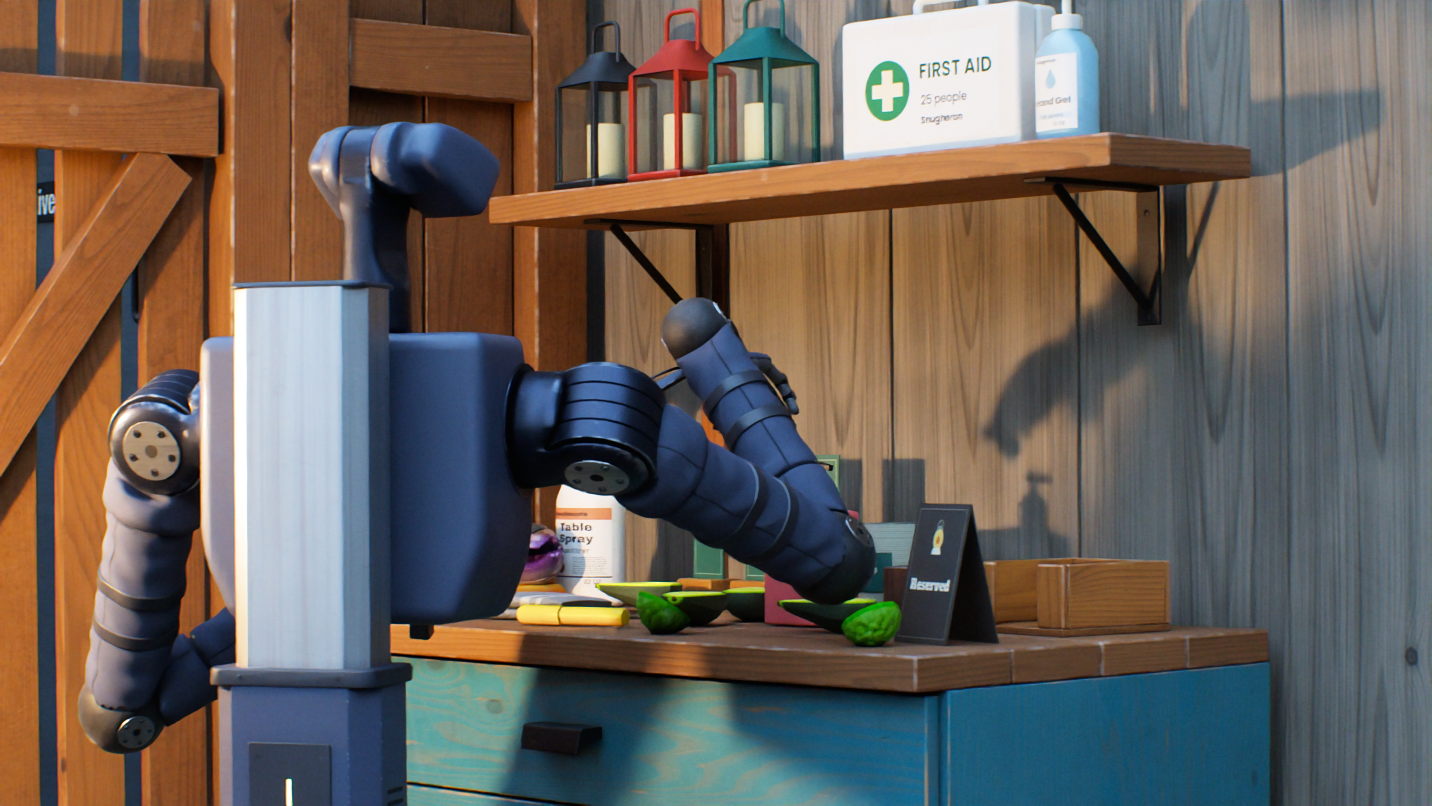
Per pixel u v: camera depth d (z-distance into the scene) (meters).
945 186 3.449
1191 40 3.460
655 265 4.147
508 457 2.919
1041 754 3.072
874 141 3.595
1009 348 3.665
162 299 3.798
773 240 3.974
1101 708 3.133
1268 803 3.313
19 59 3.669
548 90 4.153
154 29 3.797
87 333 3.689
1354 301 3.288
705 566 3.869
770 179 3.583
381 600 2.816
